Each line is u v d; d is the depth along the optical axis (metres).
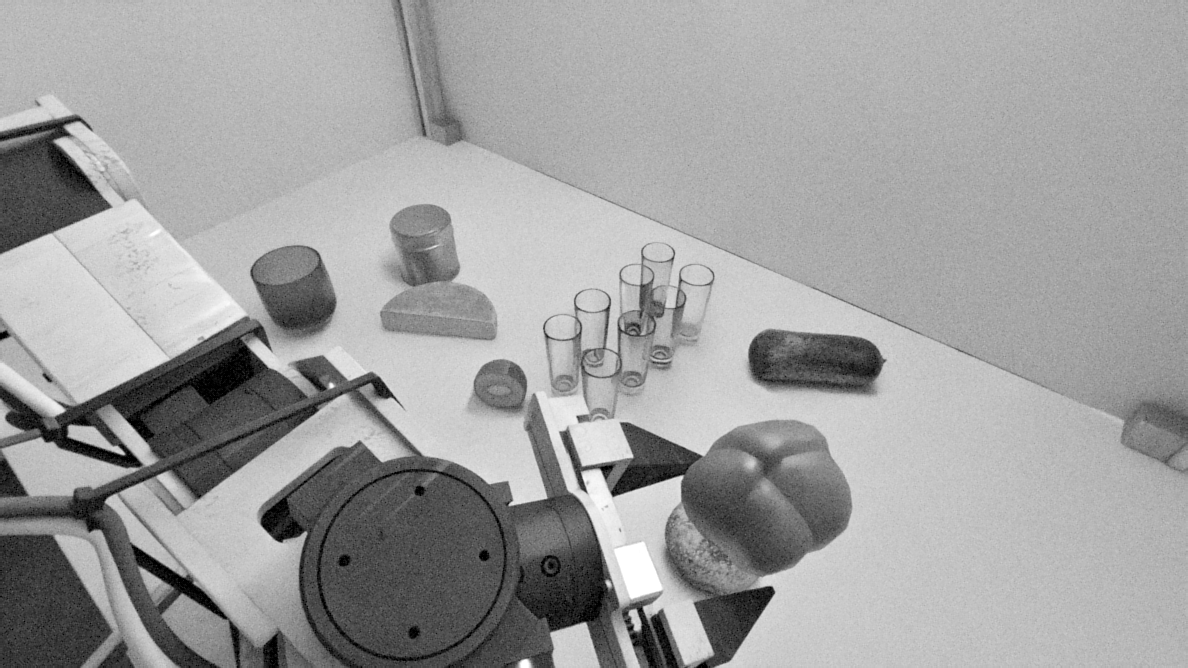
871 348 0.634
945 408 0.639
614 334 0.719
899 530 0.537
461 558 0.162
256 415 0.223
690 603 0.248
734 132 0.735
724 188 0.789
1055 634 0.471
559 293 0.774
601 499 0.272
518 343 0.707
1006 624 0.477
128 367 0.223
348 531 0.156
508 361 0.617
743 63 0.680
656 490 0.566
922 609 0.486
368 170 1.004
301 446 0.204
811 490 0.255
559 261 0.823
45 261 0.231
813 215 0.728
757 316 0.744
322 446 0.206
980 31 0.526
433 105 1.061
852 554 0.520
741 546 0.267
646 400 0.645
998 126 0.557
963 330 0.687
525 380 0.618
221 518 0.186
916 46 0.564
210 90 0.800
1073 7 0.479
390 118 1.039
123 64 0.713
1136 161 0.506
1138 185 0.514
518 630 0.162
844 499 0.260
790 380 0.654
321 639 0.143
